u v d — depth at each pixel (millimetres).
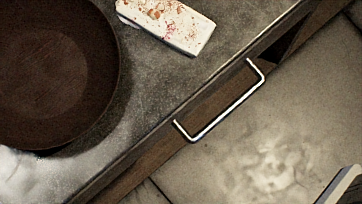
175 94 836
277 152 1748
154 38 846
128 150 830
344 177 295
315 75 1777
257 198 1732
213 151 1749
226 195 1733
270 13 851
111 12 851
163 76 839
